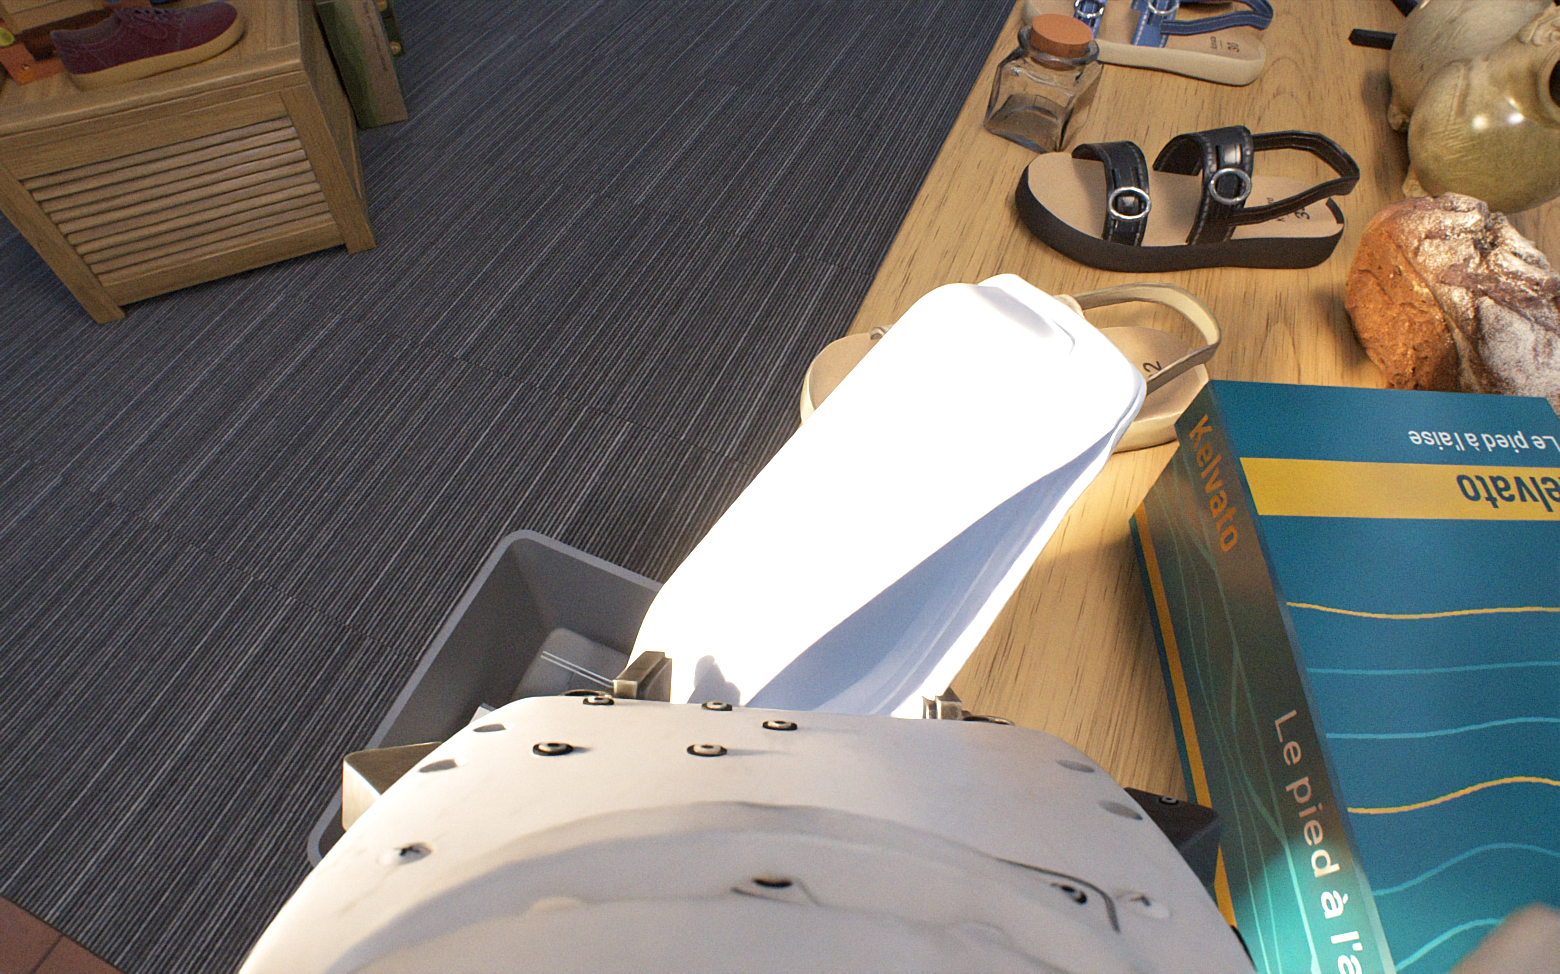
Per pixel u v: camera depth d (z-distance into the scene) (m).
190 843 1.020
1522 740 0.255
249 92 1.325
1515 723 0.259
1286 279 0.537
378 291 1.595
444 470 1.370
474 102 1.964
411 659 1.186
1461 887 0.228
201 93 1.294
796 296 1.626
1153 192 0.553
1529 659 0.272
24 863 0.991
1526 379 0.377
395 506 1.327
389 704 1.146
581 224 1.721
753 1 2.289
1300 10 0.772
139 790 1.052
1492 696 0.264
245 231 1.518
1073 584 0.403
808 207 1.778
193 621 1.195
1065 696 0.371
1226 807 0.312
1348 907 0.233
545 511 1.336
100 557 1.245
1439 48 0.581
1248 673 0.295
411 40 2.128
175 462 1.353
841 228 1.744
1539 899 0.227
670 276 1.643
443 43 2.120
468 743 0.111
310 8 1.580
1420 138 0.555
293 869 1.013
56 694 1.118
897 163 1.880
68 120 1.235
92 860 0.999
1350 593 0.284
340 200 1.550
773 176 1.833
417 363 1.496
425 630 1.212
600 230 1.712
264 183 1.472
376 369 1.485
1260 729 0.285
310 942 0.059
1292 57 0.714
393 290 1.598
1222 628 0.324
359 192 1.634
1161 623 0.379
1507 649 0.274
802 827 0.050
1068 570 0.407
